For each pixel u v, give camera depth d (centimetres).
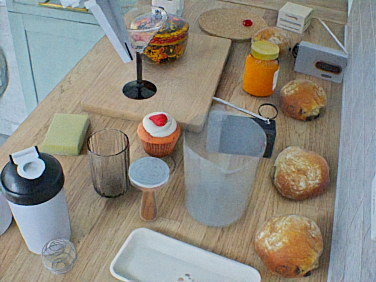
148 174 64.3
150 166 65.5
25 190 56.2
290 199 75.9
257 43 94.3
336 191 77.7
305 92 89.9
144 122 79.2
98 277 63.0
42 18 164.4
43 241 62.9
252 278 62.5
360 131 69.5
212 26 118.9
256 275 62.1
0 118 213.8
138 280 62.4
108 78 96.4
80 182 76.5
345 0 142.9
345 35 122.5
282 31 109.1
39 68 181.9
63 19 162.5
